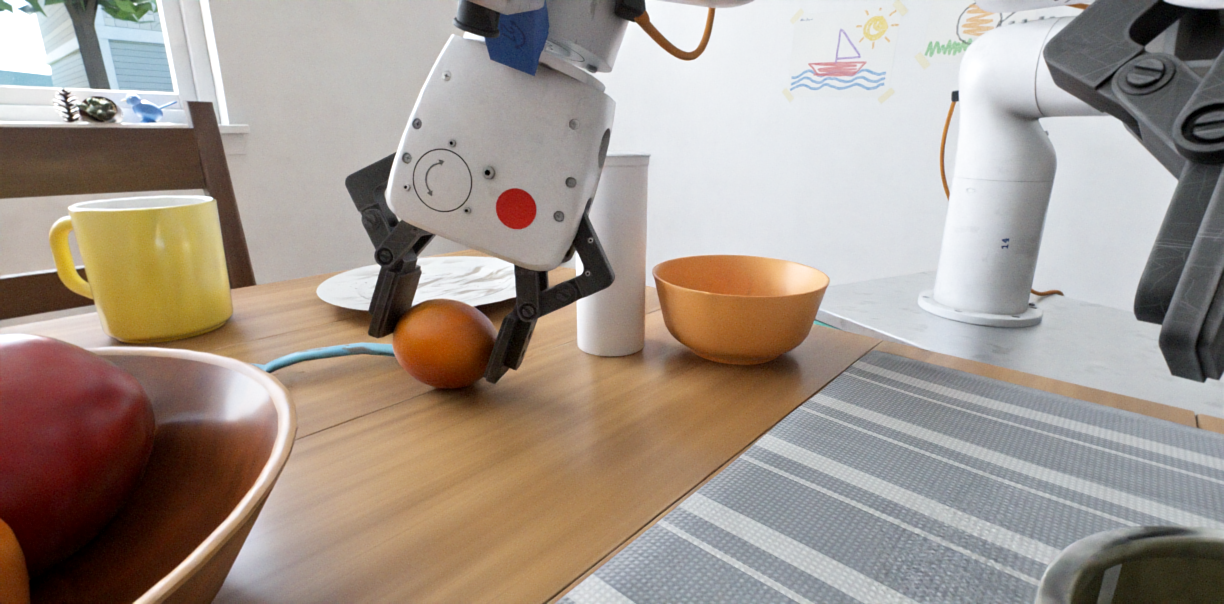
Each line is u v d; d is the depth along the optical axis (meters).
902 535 0.218
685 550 0.208
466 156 0.285
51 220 1.496
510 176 0.285
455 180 0.288
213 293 0.428
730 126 1.786
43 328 0.437
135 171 0.686
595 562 0.207
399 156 0.292
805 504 0.235
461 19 0.208
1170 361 0.115
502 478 0.256
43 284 0.632
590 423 0.304
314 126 1.926
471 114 0.281
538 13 0.235
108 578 0.179
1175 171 0.129
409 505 0.237
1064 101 0.552
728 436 0.293
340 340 0.419
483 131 0.282
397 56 2.090
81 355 0.189
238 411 0.209
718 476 0.253
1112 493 0.246
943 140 0.699
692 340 0.373
